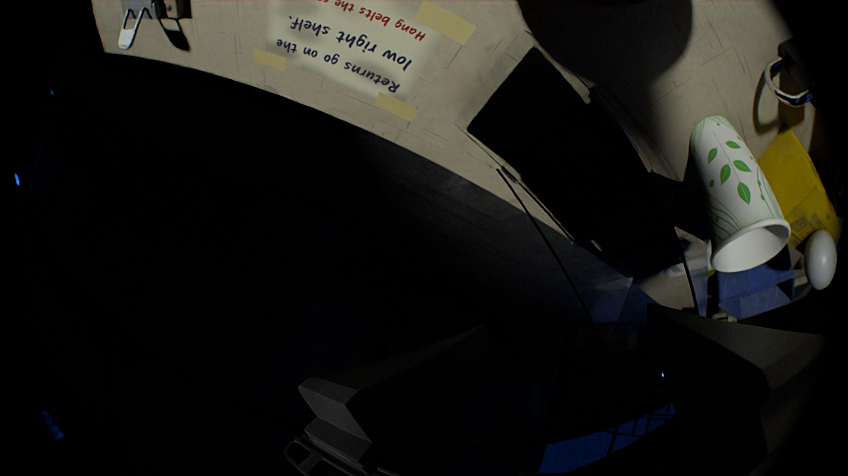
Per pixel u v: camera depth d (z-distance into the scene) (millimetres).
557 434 5210
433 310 4885
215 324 3214
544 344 5789
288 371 3528
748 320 736
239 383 3097
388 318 4389
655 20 73
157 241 2999
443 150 258
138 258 2730
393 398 68
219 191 2596
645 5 69
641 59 103
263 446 2864
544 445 4801
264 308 2216
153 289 2782
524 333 5618
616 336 4676
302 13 136
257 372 3299
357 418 56
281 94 224
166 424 2093
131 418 1648
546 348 5784
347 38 158
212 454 2339
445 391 86
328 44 164
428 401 78
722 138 89
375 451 57
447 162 274
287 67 190
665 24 71
